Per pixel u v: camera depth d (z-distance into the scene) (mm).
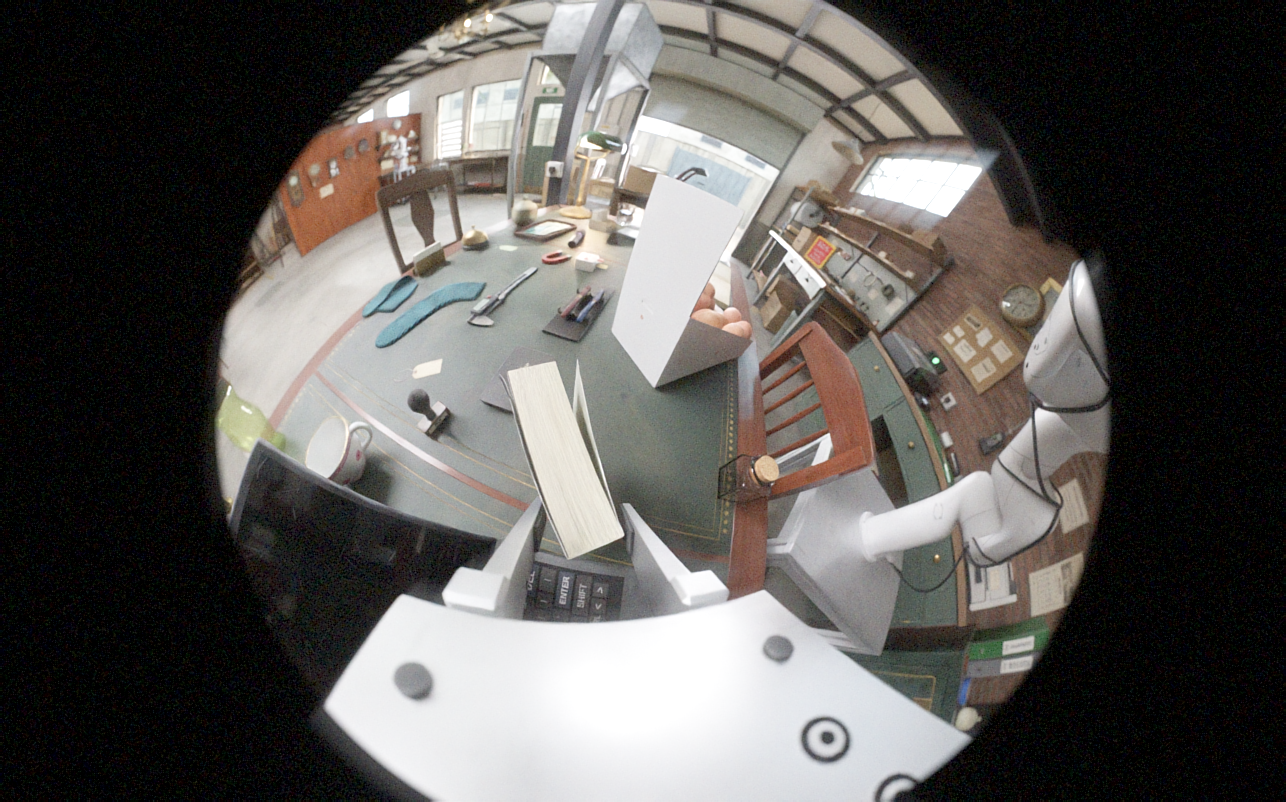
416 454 199
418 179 332
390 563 65
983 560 107
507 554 53
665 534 271
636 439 327
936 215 716
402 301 280
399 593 64
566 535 90
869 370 1140
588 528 95
